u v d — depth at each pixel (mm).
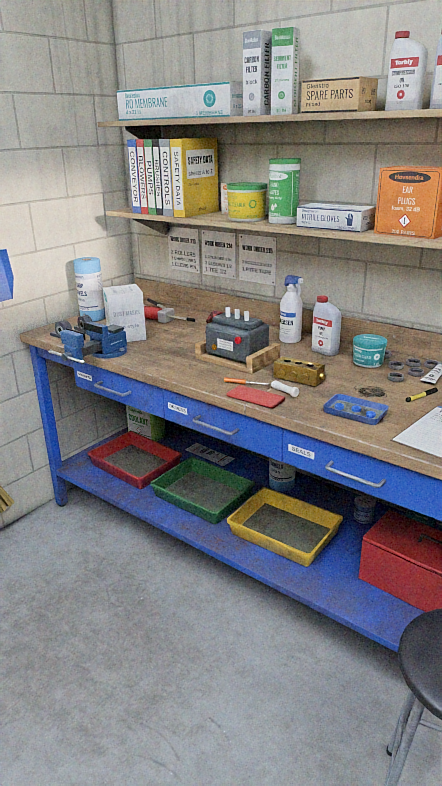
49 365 2671
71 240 2596
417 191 1736
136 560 2466
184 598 2260
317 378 1886
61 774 1649
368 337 2051
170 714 1812
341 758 1673
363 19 1862
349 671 1941
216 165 2370
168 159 2248
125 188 2768
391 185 1782
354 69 1933
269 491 2423
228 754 1692
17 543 2585
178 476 2622
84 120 2495
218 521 2332
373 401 1782
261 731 1754
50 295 2580
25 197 2364
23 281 2454
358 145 2013
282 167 2006
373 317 2204
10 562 2471
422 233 1768
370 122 1961
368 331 2205
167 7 2295
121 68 2545
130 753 1701
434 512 1509
